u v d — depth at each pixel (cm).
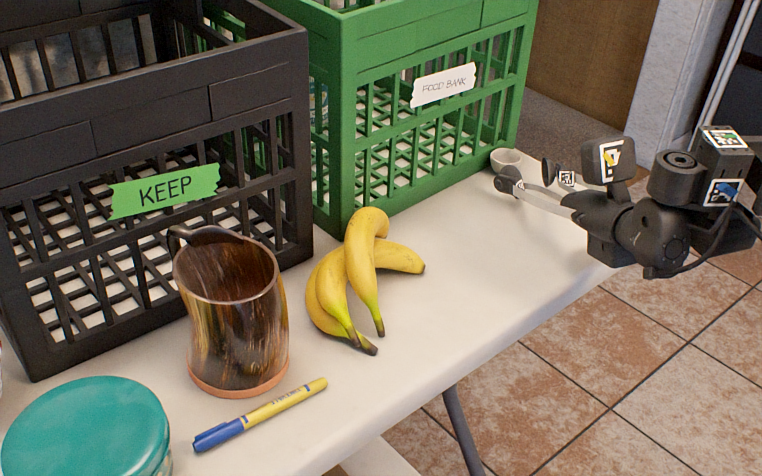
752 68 218.9
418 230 92.0
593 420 162.5
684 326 186.8
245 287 72.7
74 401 62.0
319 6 74.6
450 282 84.4
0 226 60.3
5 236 61.1
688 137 249.6
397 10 76.8
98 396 62.5
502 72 96.1
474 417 162.1
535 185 91.9
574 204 82.4
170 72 63.1
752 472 152.9
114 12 90.0
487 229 92.6
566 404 165.8
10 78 86.4
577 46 265.8
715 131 68.5
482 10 86.7
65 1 86.0
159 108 64.5
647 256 72.5
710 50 229.6
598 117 270.8
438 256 88.1
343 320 73.5
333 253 78.5
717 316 190.2
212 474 63.6
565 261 88.0
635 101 238.5
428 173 101.1
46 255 64.7
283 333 68.4
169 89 63.8
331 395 70.8
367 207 81.9
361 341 74.9
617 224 76.7
